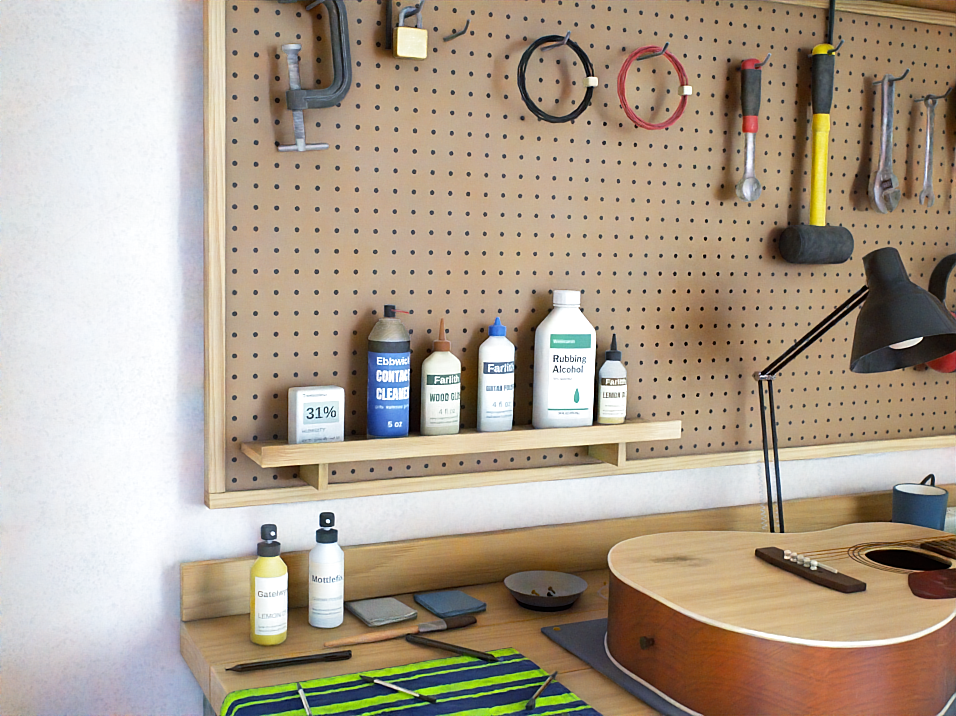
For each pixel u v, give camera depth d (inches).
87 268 52.99
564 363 59.70
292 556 57.38
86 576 54.64
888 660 43.28
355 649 52.46
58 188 52.04
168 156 53.97
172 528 56.16
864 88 69.59
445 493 62.44
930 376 74.90
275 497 56.12
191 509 56.45
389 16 55.50
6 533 52.83
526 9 59.19
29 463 52.91
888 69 70.24
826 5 67.21
